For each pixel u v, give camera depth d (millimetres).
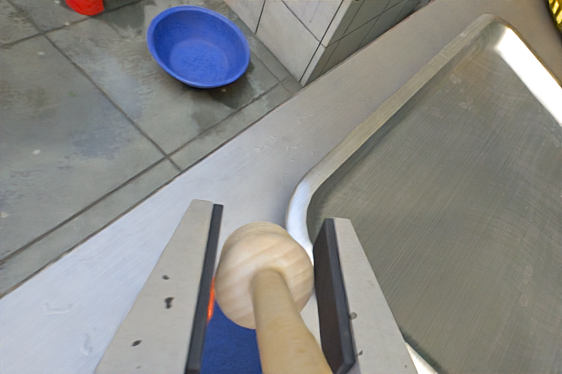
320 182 207
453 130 299
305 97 244
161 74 960
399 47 301
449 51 298
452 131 298
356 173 242
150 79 943
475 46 344
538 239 305
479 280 262
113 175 837
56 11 892
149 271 173
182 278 57
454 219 269
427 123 287
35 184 768
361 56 279
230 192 202
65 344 151
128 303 165
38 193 765
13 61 820
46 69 843
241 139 214
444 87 310
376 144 253
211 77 1019
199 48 1030
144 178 865
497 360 248
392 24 1390
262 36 1114
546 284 293
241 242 73
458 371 231
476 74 337
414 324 228
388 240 238
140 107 910
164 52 962
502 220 292
